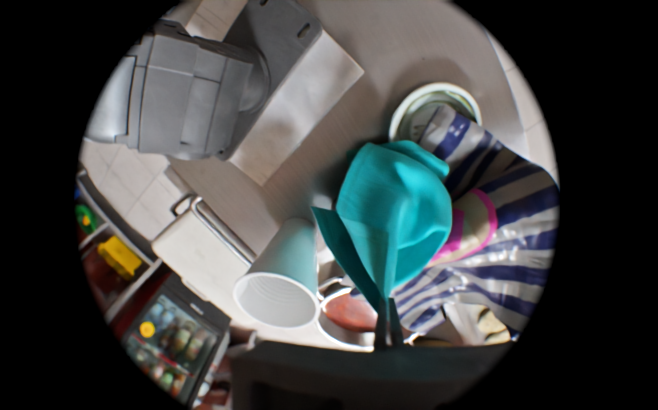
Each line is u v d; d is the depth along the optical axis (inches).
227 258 21.94
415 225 8.57
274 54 7.67
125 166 53.03
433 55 7.57
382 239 5.27
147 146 3.95
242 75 4.48
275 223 12.61
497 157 8.92
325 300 13.07
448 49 7.36
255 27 7.25
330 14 7.38
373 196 8.34
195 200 13.40
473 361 2.03
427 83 8.11
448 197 7.74
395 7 6.94
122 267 61.44
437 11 6.72
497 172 8.92
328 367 2.25
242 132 9.36
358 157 8.88
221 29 7.69
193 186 12.11
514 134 8.41
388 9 7.01
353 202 8.21
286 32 7.25
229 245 15.02
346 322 15.91
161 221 61.02
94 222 55.32
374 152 8.75
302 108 8.91
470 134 7.68
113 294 64.08
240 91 4.78
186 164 11.45
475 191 8.13
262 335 85.56
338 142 9.81
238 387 2.38
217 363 72.69
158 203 57.67
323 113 8.90
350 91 8.70
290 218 12.29
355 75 8.03
